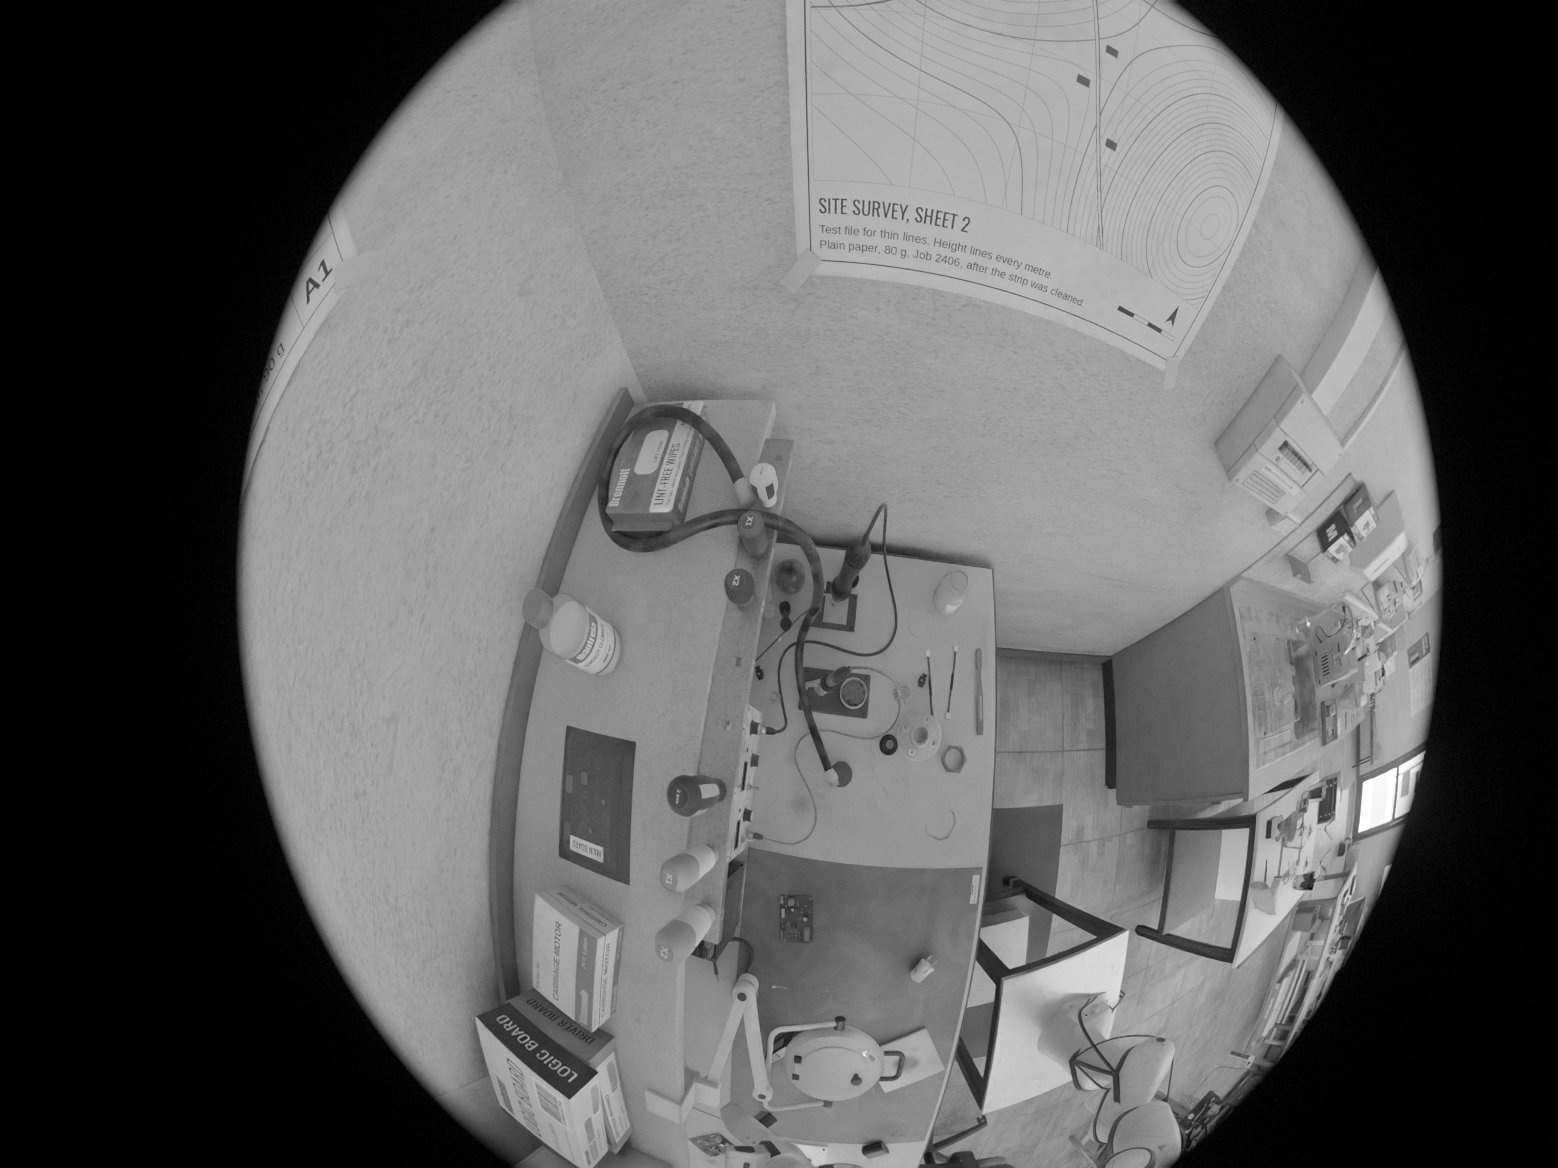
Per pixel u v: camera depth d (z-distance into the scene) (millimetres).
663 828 323
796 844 674
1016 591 1086
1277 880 419
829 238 359
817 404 603
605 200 286
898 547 965
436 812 189
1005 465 656
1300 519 419
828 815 698
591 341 420
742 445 500
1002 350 458
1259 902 403
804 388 576
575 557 438
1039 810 1361
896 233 343
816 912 618
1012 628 1348
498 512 312
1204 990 692
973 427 595
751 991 305
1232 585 778
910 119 222
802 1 104
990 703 779
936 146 244
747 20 121
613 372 493
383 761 130
